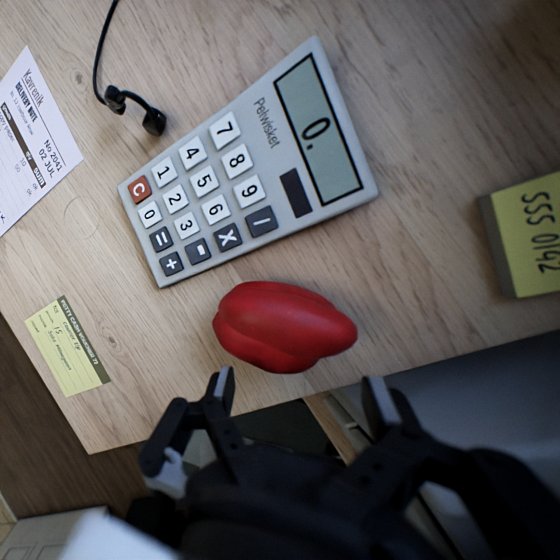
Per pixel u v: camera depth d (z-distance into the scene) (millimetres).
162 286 268
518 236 161
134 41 236
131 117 253
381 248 197
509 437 165
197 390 291
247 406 271
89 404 370
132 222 265
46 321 366
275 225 205
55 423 1455
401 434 107
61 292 344
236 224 221
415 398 224
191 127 233
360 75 180
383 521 87
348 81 184
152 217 249
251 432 690
